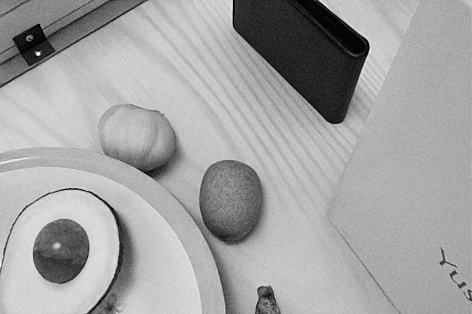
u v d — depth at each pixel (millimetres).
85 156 391
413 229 318
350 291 408
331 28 394
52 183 395
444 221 285
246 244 420
